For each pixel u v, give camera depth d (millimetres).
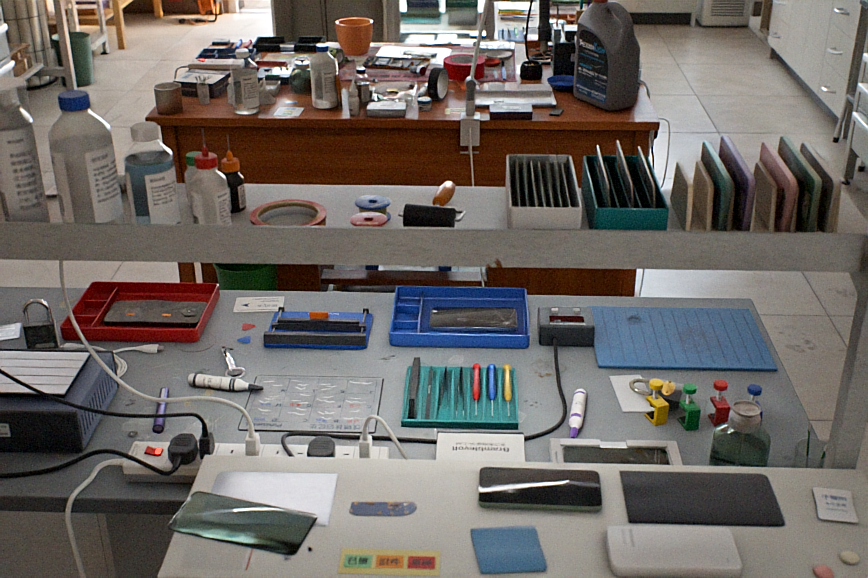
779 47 5943
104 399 1562
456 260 1250
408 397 1602
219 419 1560
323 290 3525
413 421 1534
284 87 3156
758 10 7144
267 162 3003
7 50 4762
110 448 1497
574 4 4085
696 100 5506
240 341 1760
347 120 2892
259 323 1816
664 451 1468
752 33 6751
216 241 1252
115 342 1761
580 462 1446
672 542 1173
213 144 2986
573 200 1323
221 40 3610
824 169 1263
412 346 1742
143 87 5760
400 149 2969
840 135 5011
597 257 1240
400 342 1738
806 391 3049
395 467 1323
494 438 1454
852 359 1265
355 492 1279
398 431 1530
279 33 5561
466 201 1384
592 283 3386
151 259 1267
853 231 1294
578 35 2947
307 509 1249
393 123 2890
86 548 1536
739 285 3642
